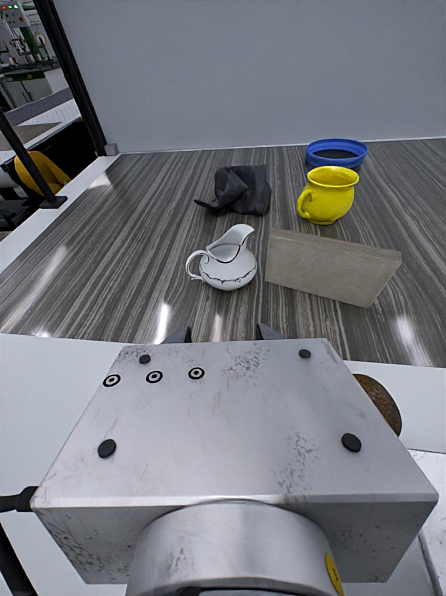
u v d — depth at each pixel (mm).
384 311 375
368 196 600
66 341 391
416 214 534
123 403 103
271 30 680
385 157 740
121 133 936
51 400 328
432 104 756
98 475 77
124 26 711
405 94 746
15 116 1450
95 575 92
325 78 742
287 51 708
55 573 221
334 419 91
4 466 281
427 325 353
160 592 57
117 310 424
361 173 684
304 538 65
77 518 74
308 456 79
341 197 474
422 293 391
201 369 119
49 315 430
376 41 670
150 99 840
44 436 299
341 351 338
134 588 62
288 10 648
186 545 61
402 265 436
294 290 419
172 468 78
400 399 292
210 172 780
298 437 85
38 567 225
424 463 243
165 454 82
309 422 90
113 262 515
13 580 93
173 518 68
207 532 62
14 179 926
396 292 397
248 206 577
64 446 86
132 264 505
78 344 385
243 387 108
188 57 745
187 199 672
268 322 380
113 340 383
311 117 821
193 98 822
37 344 392
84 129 1059
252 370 117
